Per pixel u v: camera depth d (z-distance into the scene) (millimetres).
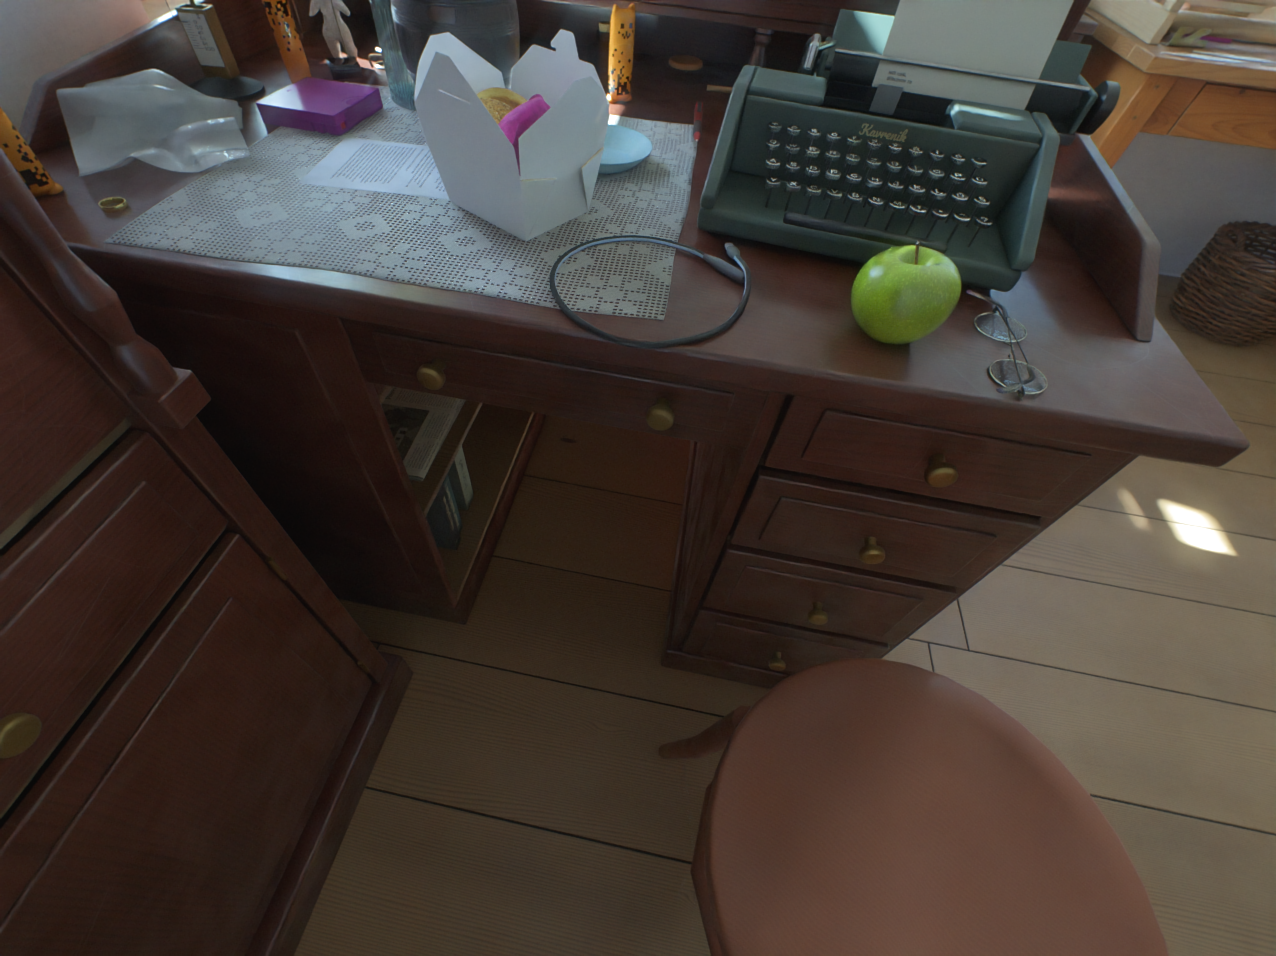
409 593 988
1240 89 1284
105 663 417
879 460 510
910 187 489
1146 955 450
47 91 559
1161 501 1389
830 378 424
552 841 858
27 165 490
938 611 727
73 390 359
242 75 742
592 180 529
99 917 450
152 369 380
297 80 688
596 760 934
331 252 482
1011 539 568
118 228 486
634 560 1185
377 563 903
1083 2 660
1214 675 1102
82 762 414
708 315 459
